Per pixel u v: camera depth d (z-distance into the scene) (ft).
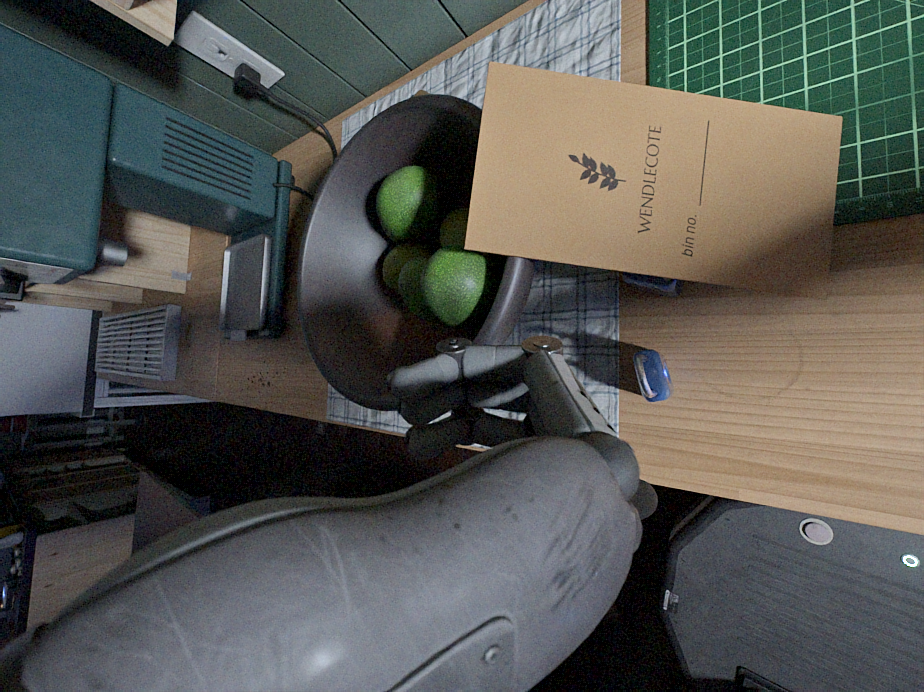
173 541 0.175
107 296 3.718
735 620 2.533
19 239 1.354
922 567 2.078
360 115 1.933
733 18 0.990
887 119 0.808
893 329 0.786
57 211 1.432
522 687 0.234
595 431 0.290
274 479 7.611
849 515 0.804
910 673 2.075
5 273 1.528
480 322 0.974
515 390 0.476
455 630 0.182
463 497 0.214
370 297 1.458
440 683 0.176
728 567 2.576
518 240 0.802
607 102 0.822
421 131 1.135
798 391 0.866
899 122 0.798
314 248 1.346
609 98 0.822
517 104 0.814
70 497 8.771
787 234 0.825
